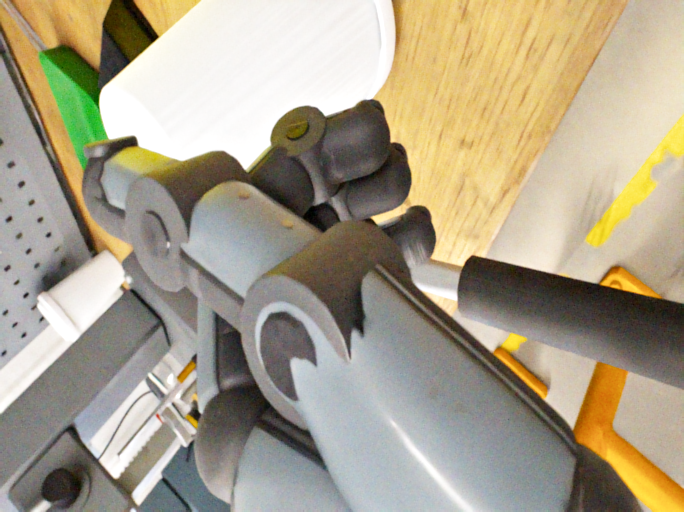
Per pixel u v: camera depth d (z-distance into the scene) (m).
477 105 0.264
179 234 0.086
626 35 1.034
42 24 0.564
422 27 0.259
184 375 0.699
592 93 1.141
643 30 1.010
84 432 0.712
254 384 0.093
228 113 0.201
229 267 0.081
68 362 0.701
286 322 0.072
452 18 0.246
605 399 1.227
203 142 0.195
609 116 1.145
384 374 0.068
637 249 1.285
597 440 1.172
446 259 0.348
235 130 0.204
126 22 0.419
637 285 1.318
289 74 0.218
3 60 0.719
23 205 0.789
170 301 0.722
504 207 0.290
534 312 0.227
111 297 1.198
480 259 0.255
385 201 0.140
